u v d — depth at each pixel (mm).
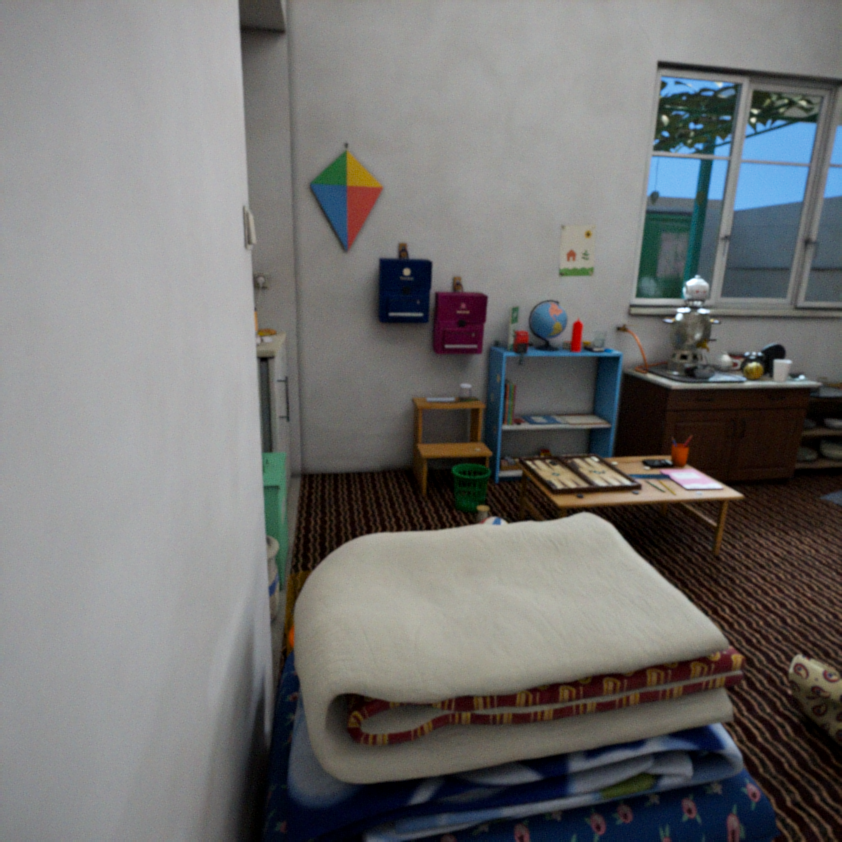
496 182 3030
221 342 860
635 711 922
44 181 324
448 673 839
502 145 2987
